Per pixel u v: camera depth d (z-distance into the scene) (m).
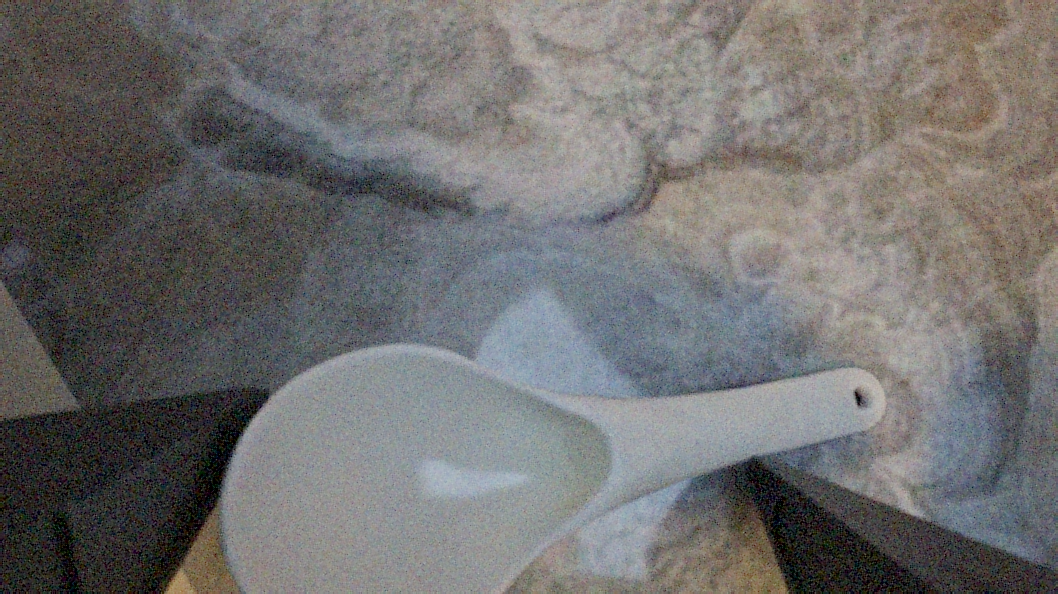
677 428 0.107
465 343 0.128
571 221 0.138
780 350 0.132
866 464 0.125
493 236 0.136
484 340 0.129
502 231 0.137
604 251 0.136
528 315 0.131
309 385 0.093
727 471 0.123
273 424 0.090
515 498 0.105
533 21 0.155
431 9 0.154
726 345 0.131
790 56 0.156
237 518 0.084
